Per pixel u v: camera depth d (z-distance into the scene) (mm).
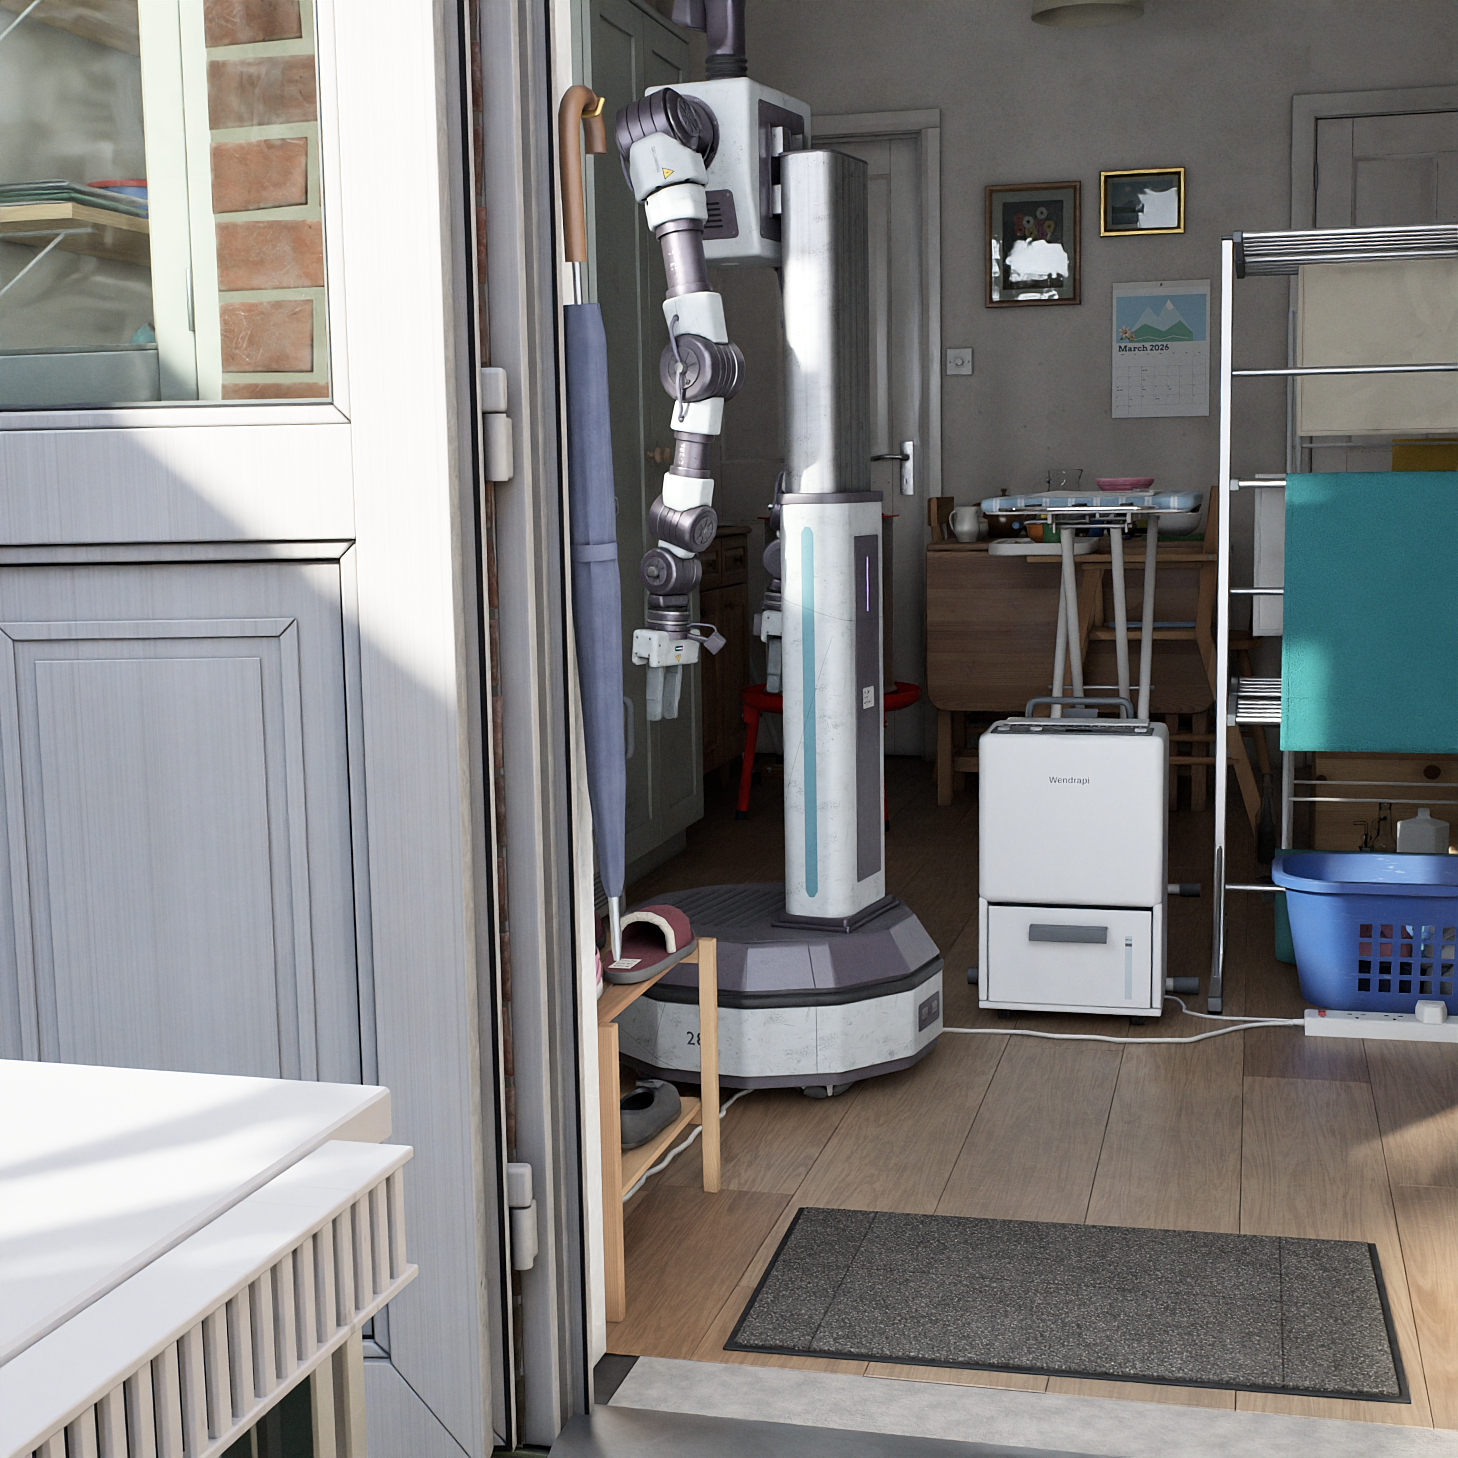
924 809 5784
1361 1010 3553
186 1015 1871
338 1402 709
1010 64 6396
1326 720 3427
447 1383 1890
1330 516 3383
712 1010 2683
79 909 1862
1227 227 6298
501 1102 1908
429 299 1760
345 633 1810
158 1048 1876
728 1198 2696
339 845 1847
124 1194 610
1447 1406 2061
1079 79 6350
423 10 1729
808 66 6554
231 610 1823
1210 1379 2120
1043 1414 2061
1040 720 3559
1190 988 3685
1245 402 6353
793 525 3077
